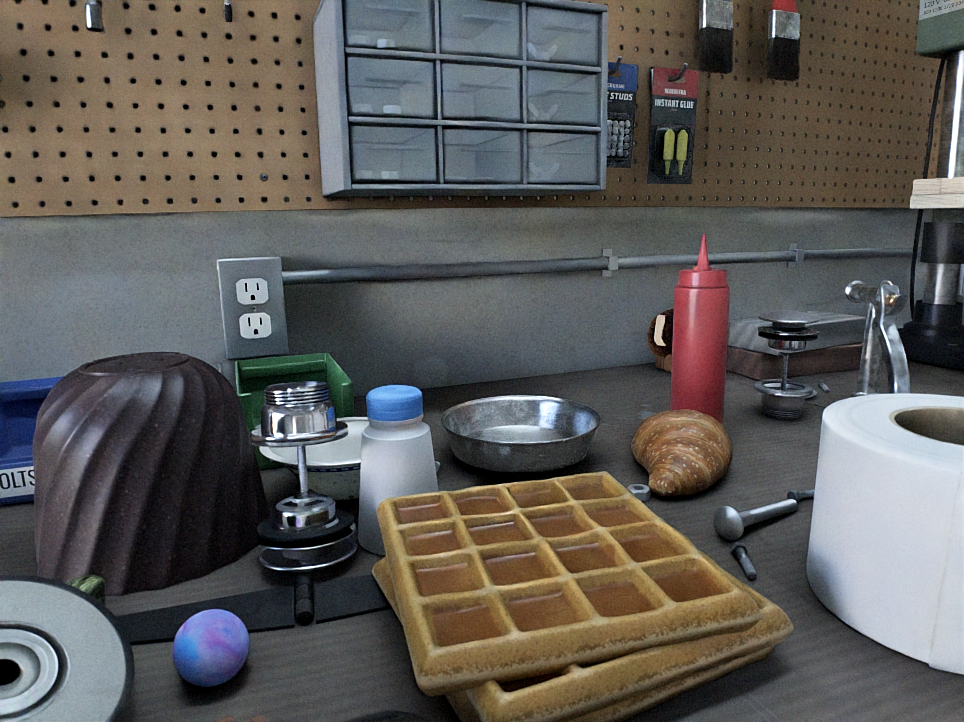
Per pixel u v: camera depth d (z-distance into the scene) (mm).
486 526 379
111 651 278
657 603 298
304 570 392
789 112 998
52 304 701
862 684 300
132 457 385
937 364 947
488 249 881
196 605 374
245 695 303
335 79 616
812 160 1033
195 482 407
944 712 279
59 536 389
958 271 1004
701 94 931
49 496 389
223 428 427
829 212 1102
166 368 420
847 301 1160
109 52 654
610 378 917
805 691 298
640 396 820
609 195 906
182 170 702
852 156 1065
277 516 408
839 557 349
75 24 638
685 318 619
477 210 865
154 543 393
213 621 304
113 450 382
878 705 286
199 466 410
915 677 303
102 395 389
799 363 901
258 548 447
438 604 297
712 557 423
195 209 715
